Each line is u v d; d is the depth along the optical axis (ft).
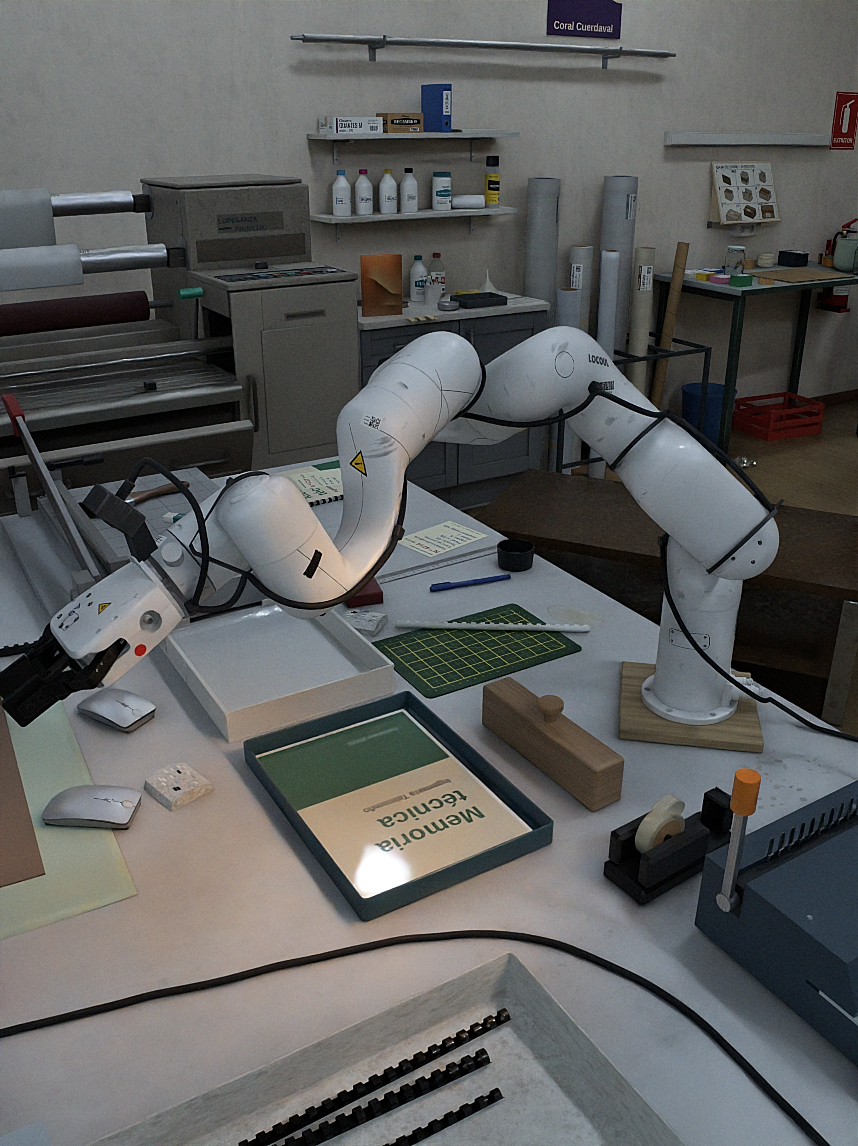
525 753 4.004
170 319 9.921
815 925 2.735
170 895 3.309
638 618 5.144
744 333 18.179
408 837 3.528
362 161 13.271
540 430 14.688
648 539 9.964
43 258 8.412
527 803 3.633
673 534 3.610
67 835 3.583
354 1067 2.685
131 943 3.111
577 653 4.812
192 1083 2.646
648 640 4.927
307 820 3.615
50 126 11.190
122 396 8.182
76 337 9.326
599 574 11.398
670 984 2.956
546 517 10.514
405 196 13.334
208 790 3.819
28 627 5.067
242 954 3.073
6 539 6.135
